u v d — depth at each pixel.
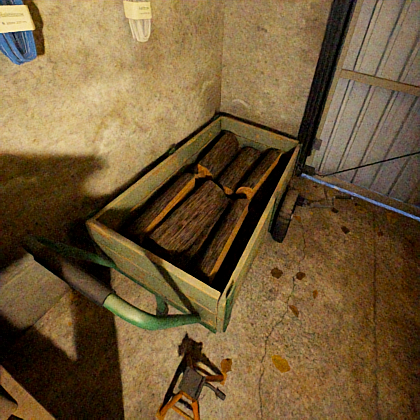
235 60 1.367
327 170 1.534
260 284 0.976
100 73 0.732
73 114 0.694
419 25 1.015
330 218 1.302
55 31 0.590
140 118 0.942
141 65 0.867
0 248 0.626
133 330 0.805
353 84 1.226
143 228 0.747
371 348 0.843
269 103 1.405
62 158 0.704
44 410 0.527
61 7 0.586
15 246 0.658
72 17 0.615
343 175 1.503
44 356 0.728
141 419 0.650
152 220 0.774
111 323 0.814
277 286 0.977
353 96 1.259
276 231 1.024
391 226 1.307
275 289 0.967
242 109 1.503
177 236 0.758
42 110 0.617
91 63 0.697
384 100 1.206
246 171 1.160
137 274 0.739
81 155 0.757
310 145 1.441
